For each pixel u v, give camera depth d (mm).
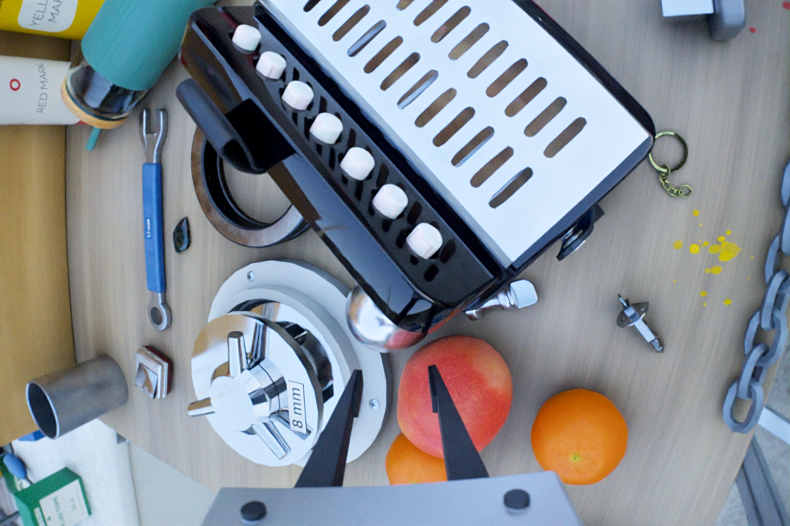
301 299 381
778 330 251
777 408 947
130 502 1069
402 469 336
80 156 519
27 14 372
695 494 302
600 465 280
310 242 399
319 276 386
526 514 97
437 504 104
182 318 480
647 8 272
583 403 292
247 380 347
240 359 346
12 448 2293
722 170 270
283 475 458
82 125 510
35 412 488
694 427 297
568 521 93
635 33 278
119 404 541
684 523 307
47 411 500
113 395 526
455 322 359
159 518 1194
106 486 1026
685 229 285
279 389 357
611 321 312
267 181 408
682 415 300
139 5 347
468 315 336
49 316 545
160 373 482
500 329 345
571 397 300
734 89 259
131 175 482
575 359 326
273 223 381
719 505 295
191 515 1325
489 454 364
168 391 501
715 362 287
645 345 305
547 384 337
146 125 454
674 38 269
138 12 350
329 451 155
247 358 354
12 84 373
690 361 294
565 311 324
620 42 283
